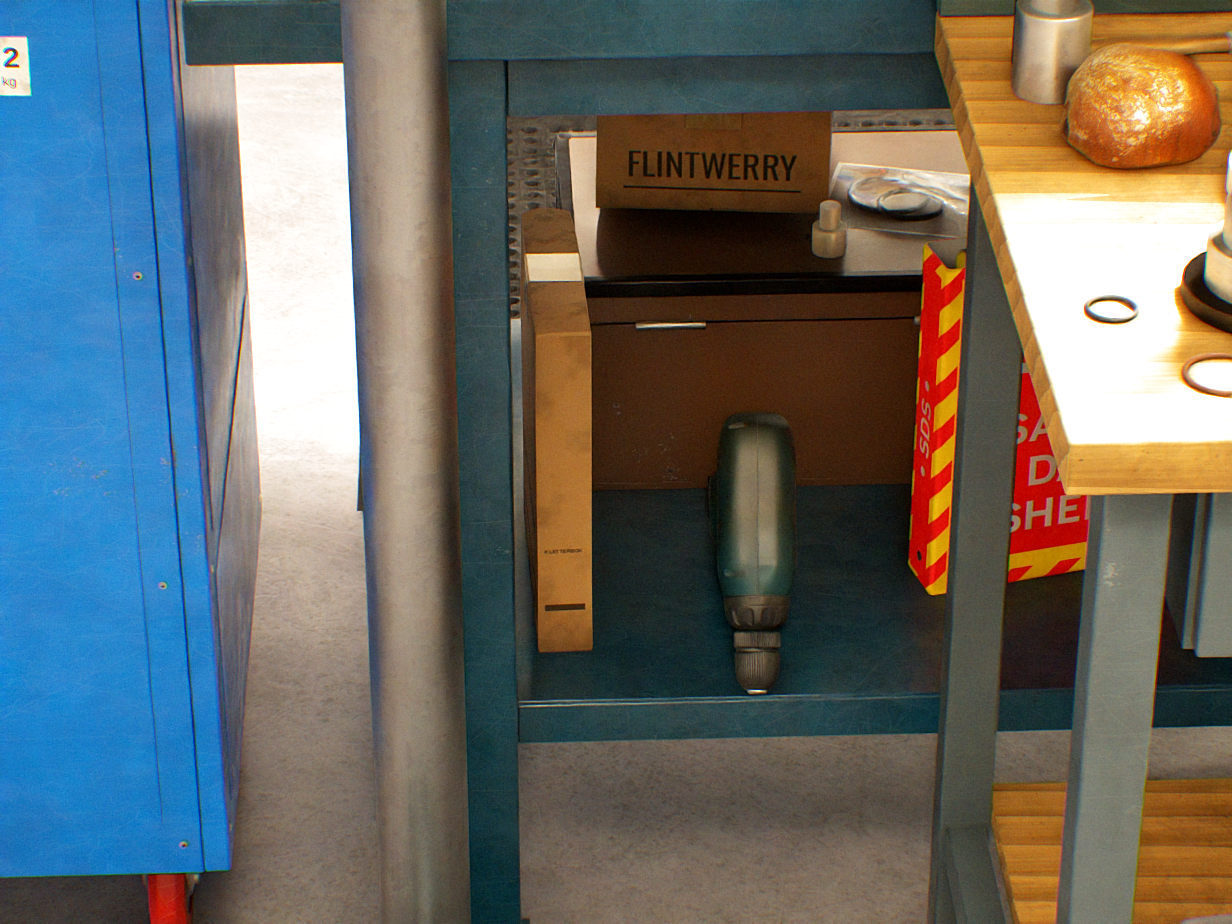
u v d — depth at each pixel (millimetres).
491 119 2488
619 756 3163
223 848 2790
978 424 2497
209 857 2794
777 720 2796
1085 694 2006
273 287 3955
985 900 2602
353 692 3252
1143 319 1999
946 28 2358
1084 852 2060
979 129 2220
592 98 2488
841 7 2421
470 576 2689
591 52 2431
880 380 3011
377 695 2551
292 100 4393
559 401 2715
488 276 2553
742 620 2764
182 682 2705
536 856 3034
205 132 2692
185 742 2735
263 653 3309
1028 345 2010
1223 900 2573
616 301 2960
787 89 2490
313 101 4390
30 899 2982
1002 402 2488
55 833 2776
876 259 2986
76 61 2428
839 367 3002
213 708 2719
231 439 2893
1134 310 2001
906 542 2983
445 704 2547
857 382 3011
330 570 3436
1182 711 2808
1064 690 2792
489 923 2866
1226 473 1891
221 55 2421
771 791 3117
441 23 2281
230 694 2822
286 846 3047
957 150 3173
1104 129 2154
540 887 2996
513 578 2693
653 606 2896
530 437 2831
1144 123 2147
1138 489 1894
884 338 2989
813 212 3026
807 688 2792
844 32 2431
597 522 3011
